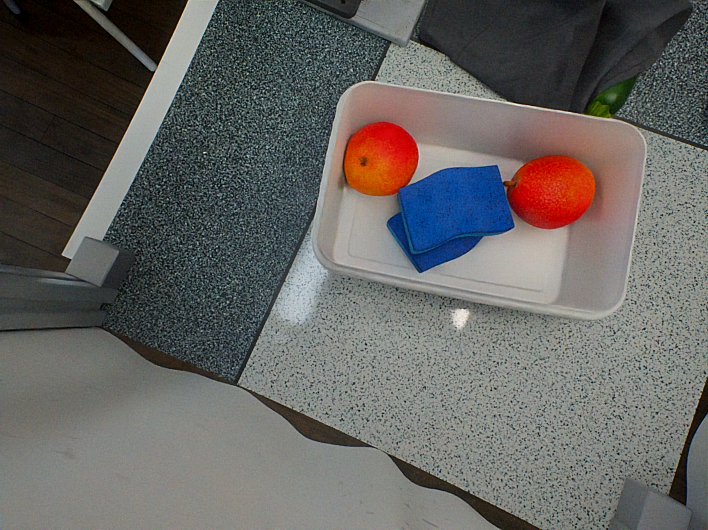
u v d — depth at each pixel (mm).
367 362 508
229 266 520
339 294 517
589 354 509
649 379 506
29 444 253
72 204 1329
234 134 537
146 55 1302
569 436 500
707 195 527
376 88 440
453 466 497
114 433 293
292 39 548
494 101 430
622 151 452
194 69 545
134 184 531
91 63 1372
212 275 519
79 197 1331
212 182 531
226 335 512
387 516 340
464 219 469
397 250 520
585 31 495
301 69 545
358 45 548
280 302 516
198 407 392
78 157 1343
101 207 531
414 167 474
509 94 525
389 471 445
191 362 509
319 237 424
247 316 514
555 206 457
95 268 484
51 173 1338
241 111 540
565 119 437
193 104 540
